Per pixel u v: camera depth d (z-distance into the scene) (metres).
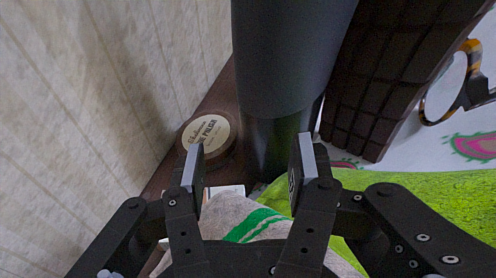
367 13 0.220
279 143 0.258
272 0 0.173
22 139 0.234
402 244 0.093
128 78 0.292
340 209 0.110
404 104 0.239
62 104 0.249
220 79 0.403
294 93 0.214
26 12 0.214
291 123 0.239
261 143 0.263
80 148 0.280
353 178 0.227
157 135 0.362
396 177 0.209
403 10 0.213
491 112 0.288
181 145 0.350
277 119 0.234
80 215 0.314
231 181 0.342
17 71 0.217
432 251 0.088
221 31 0.382
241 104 0.243
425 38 0.212
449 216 0.185
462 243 0.088
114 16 0.260
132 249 0.137
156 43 0.304
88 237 0.338
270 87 0.211
